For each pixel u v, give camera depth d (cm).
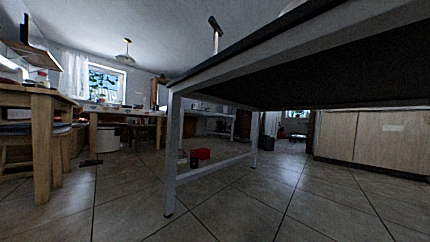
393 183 90.1
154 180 80.5
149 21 131.3
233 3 107.8
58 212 50.6
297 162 132.0
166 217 49.8
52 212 50.5
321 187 80.0
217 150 173.4
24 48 99.4
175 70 256.8
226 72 25.7
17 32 108.8
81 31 150.8
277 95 55.5
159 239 40.9
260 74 32.8
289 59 19.5
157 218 49.5
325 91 46.2
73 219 47.4
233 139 268.6
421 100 50.7
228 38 152.9
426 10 10.7
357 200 67.2
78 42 173.4
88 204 55.9
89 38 163.6
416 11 10.8
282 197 67.3
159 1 108.7
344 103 67.2
